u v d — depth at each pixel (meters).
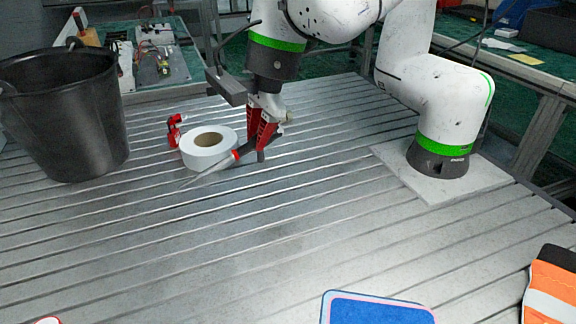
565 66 1.222
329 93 1.230
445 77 0.713
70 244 0.668
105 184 0.820
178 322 0.545
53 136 0.719
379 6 0.429
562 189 1.605
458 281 0.590
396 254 0.639
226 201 0.765
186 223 0.711
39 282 0.599
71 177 0.810
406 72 0.781
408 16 0.749
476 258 0.630
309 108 1.146
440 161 0.794
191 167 0.857
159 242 0.679
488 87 0.678
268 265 0.627
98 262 0.632
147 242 0.670
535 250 0.643
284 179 0.840
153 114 1.113
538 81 1.185
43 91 0.641
